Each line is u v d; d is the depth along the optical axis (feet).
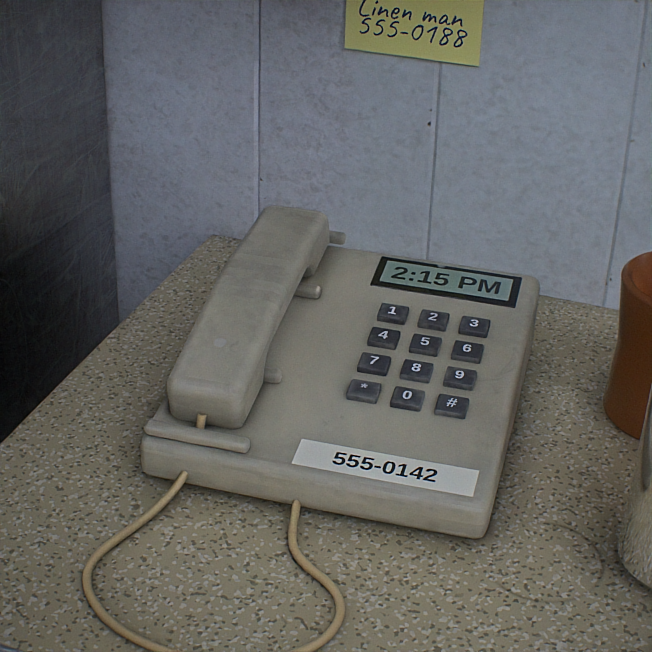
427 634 1.838
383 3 2.632
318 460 2.065
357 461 2.062
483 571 1.973
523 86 2.627
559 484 2.190
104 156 3.055
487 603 1.903
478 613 1.882
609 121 2.596
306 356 2.294
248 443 2.074
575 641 1.826
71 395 2.406
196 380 2.089
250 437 2.115
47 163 2.782
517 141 2.696
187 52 2.874
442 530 2.021
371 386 2.202
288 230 2.434
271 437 2.115
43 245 2.843
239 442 2.069
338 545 2.024
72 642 1.792
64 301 3.002
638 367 2.264
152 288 3.265
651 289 2.381
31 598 1.874
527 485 2.186
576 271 2.803
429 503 2.000
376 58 2.716
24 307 2.812
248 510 2.101
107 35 2.926
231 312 2.210
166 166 3.056
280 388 2.220
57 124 2.789
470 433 2.116
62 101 2.789
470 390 2.208
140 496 2.124
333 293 2.456
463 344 2.297
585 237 2.753
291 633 1.832
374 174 2.864
